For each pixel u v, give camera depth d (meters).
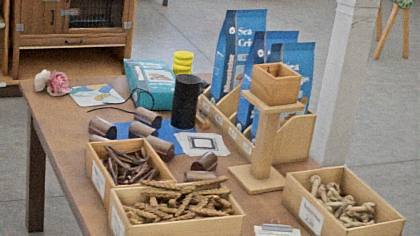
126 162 2.618
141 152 2.687
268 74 2.530
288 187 2.566
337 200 2.557
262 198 2.636
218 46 3.101
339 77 4.096
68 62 5.102
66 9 4.671
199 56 5.873
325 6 7.657
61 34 4.729
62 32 4.726
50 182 3.921
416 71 6.248
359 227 2.310
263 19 3.099
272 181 2.716
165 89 3.151
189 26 6.498
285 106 2.565
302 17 7.191
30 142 3.291
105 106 3.141
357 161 4.603
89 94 3.220
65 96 3.178
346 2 3.989
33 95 3.146
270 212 2.559
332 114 4.182
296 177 2.586
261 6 7.337
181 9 6.909
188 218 2.209
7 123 4.450
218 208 2.436
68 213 3.684
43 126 2.906
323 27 6.993
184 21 6.604
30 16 4.596
